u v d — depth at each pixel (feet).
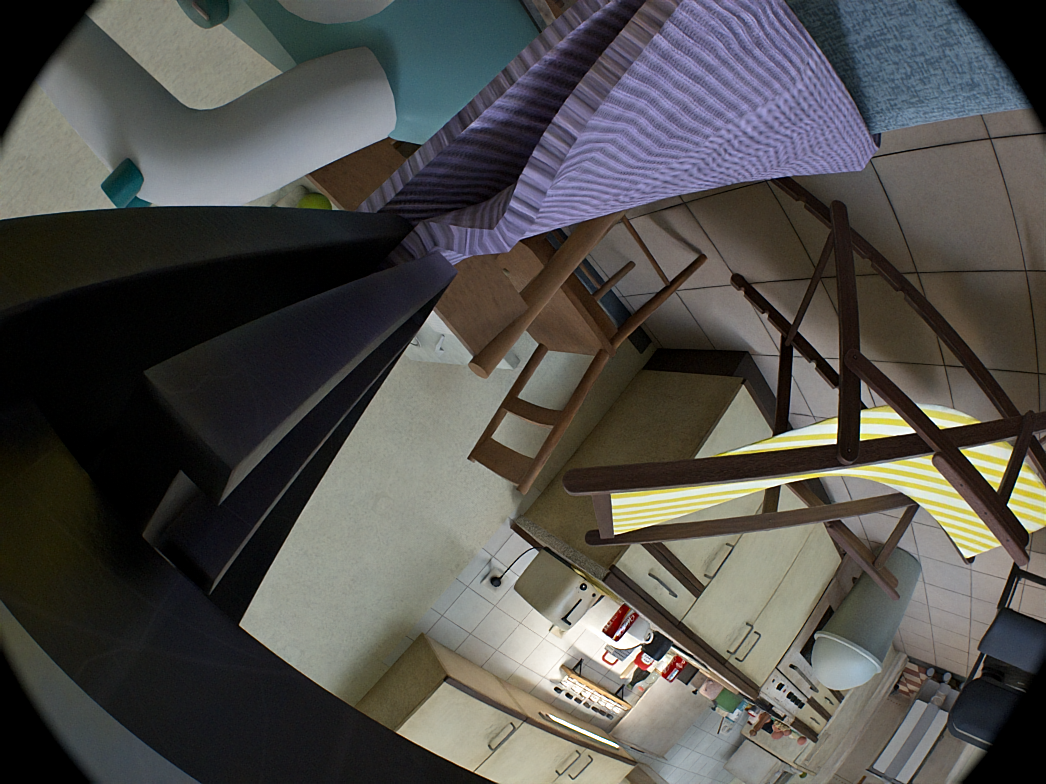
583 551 5.133
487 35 0.455
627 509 3.190
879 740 10.721
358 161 1.508
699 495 3.379
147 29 0.880
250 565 0.193
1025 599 4.035
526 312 1.903
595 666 7.135
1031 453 2.061
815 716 7.274
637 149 0.246
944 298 2.937
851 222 3.196
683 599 5.143
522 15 0.463
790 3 0.257
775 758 8.000
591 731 6.745
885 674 8.632
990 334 2.737
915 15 0.189
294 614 5.251
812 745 7.498
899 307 3.395
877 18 0.215
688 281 5.347
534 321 4.977
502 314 1.845
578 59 0.196
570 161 0.218
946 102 0.226
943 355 3.310
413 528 5.809
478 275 1.750
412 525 5.801
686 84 0.203
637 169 0.266
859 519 6.365
